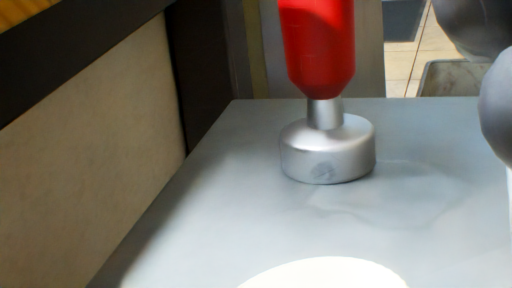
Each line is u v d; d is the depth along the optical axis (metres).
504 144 0.060
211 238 0.272
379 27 1.109
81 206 0.420
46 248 0.388
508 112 0.059
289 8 0.282
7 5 0.251
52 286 0.393
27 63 0.302
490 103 0.061
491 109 0.061
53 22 0.320
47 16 0.315
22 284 0.368
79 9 0.339
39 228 0.382
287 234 0.269
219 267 0.255
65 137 0.404
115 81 0.457
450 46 2.855
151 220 0.289
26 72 0.301
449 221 0.265
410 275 0.239
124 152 0.469
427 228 0.263
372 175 0.302
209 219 0.284
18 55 0.296
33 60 0.306
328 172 0.297
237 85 0.534
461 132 0.329
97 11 0.355
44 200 0.386
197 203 0.297
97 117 0.437
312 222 0.274
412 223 0.267
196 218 0.286
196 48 0.525
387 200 0.283
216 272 0.252
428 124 0.340
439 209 0.273
